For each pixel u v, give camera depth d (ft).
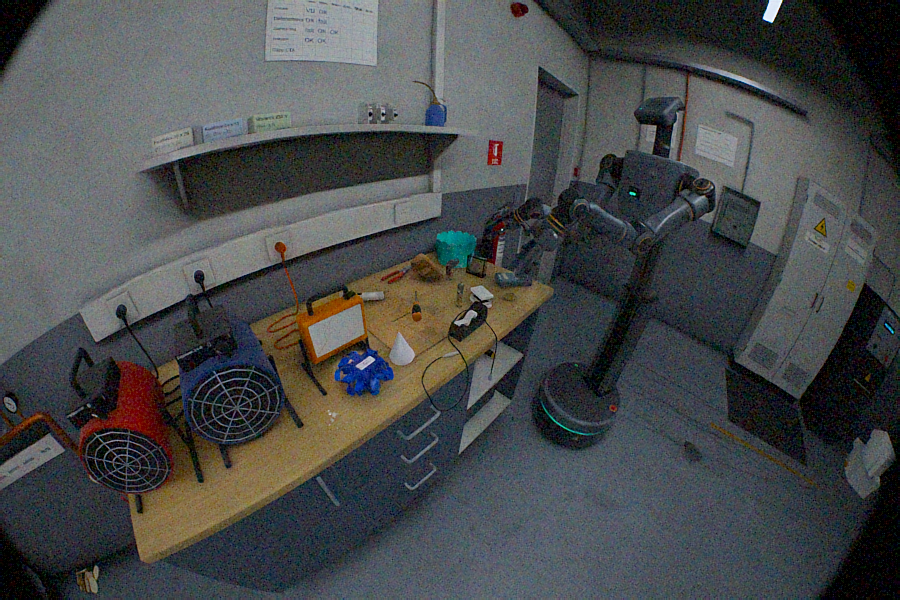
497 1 3.182
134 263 1.718
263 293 2.948
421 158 3.817
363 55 2.471
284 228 2.731
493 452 4.656
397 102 3.117
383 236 3.934
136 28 0.693
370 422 1.987
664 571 2.164
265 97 2.040
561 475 4.148
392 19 2.412
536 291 3.741
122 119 1.106
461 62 3.445
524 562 2.918
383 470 2.496
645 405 5.273
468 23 3.119
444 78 3.402
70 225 1.046
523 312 3.296
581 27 4.442
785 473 2.388
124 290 1.625
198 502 1.195
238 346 1.424
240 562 1.443
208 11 1.113
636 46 5.044
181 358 1.155
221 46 1.439
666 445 4.276
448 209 4.678
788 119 2.411
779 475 2.460
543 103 6.339
